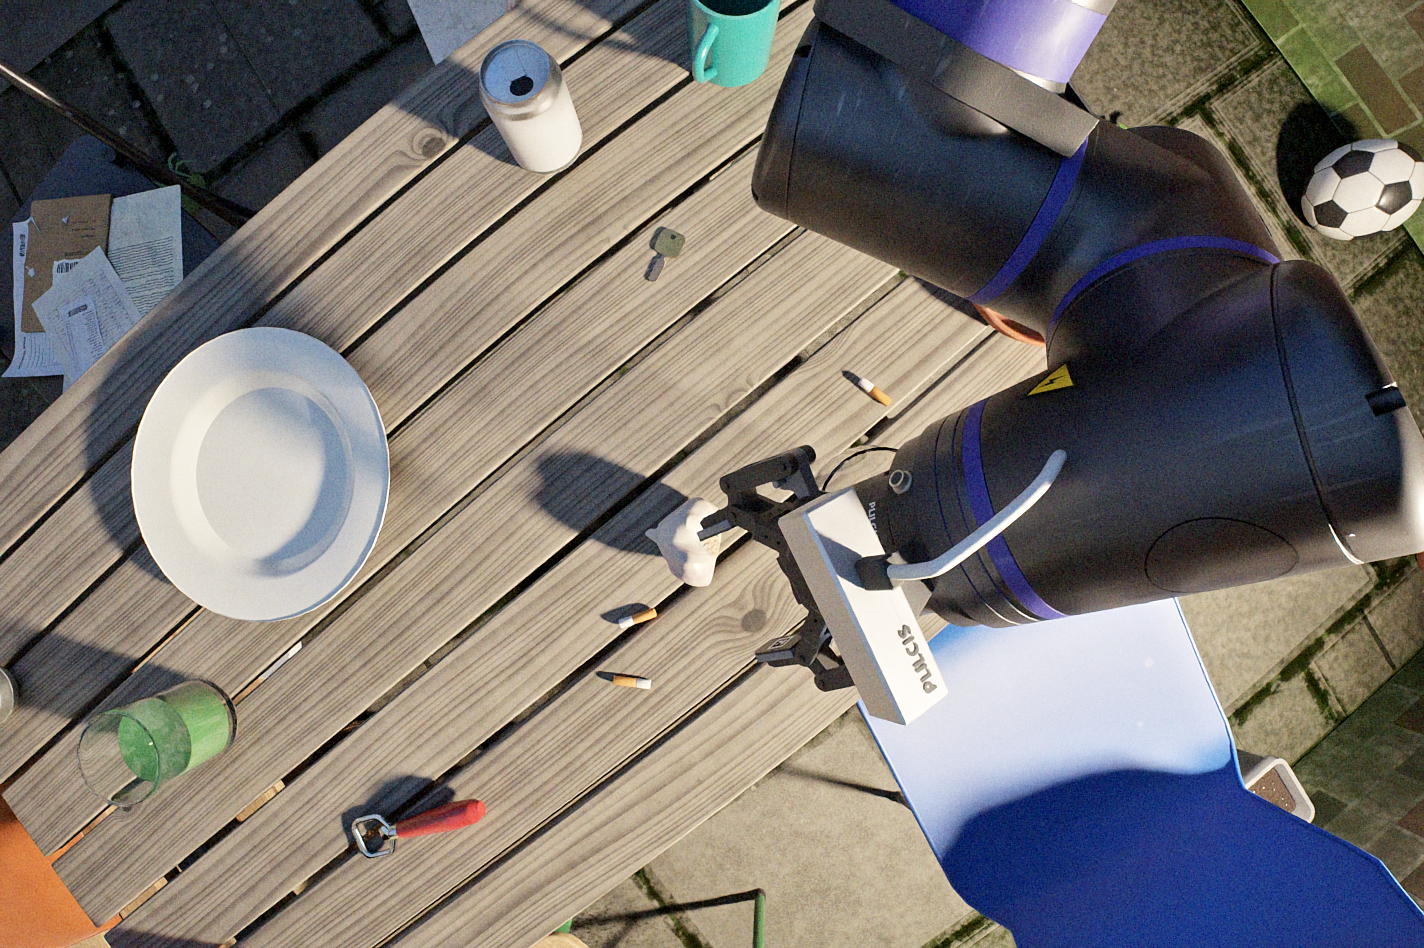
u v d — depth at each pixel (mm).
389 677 516
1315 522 150
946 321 529
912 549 246
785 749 514
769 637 518
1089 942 667
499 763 513
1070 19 193
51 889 829
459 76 539
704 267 531
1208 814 719
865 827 1211
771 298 530
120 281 798
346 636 518
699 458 524
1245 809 696
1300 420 146
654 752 514
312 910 507
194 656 517
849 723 1221
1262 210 1268
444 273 532
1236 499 160
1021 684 781
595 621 519
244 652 517
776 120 241
